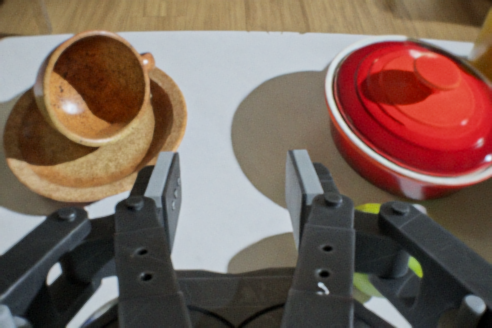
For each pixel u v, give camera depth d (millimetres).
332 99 325
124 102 343
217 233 307
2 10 1646
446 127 299
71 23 1595
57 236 107
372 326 80
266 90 391
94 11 1643
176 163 155
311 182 137
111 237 116
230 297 89
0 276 91
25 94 344
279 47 427
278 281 94
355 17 1696
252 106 378
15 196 314
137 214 117
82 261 116
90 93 348
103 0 1688
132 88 336
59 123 282
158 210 129
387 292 118
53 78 323
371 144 299
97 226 120
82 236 113
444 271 95
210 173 336
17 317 89
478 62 373
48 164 321
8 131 321
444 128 299
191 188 327
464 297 89
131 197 123
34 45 415
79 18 1614
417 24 1704
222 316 84
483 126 306
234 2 1707
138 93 331
